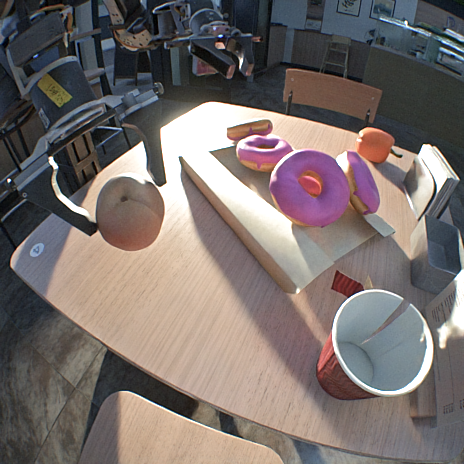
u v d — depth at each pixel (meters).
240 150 0.421
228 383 0.232
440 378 0.208
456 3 2.279
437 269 0.284
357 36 3.795
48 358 0.830
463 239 1.509
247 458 0.391
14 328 0.875
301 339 0.268
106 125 2.169
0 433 0.494
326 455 0.710
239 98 2.927
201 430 0.421
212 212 0.393
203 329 0.269
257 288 0.309
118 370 0.862
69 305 0.267
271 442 0.744
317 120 2.593
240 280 0.315
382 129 2.665
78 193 0.410
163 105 2.705
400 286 0.321
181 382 0.228
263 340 0.266
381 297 0.204
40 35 0.088
